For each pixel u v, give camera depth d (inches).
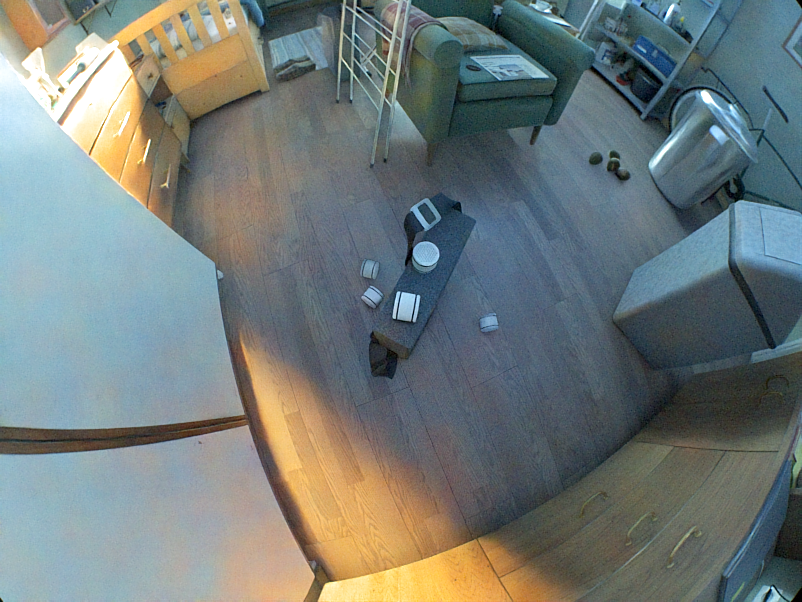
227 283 40.49
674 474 17.38
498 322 38.88
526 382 36.29
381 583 23.15
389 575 24.57
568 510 24.12
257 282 40.54
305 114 52.38
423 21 24.13
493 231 43.31
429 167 47.18
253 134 50.93
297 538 29.27
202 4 50.07
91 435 9.52
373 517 30.74
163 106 40.22
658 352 32.65
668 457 20.64
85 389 10.49
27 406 5.44
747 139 20.60
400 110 52.34
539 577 15.92
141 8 34.57
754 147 20.41
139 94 26.99
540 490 31.42
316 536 29.53
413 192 45.40
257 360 37.01
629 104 60.75
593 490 25.01
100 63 15.74
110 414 11.94
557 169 48.17
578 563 15.10
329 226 43.38
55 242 9.93
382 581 23.54
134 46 37.67
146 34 42.16
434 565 24.41
